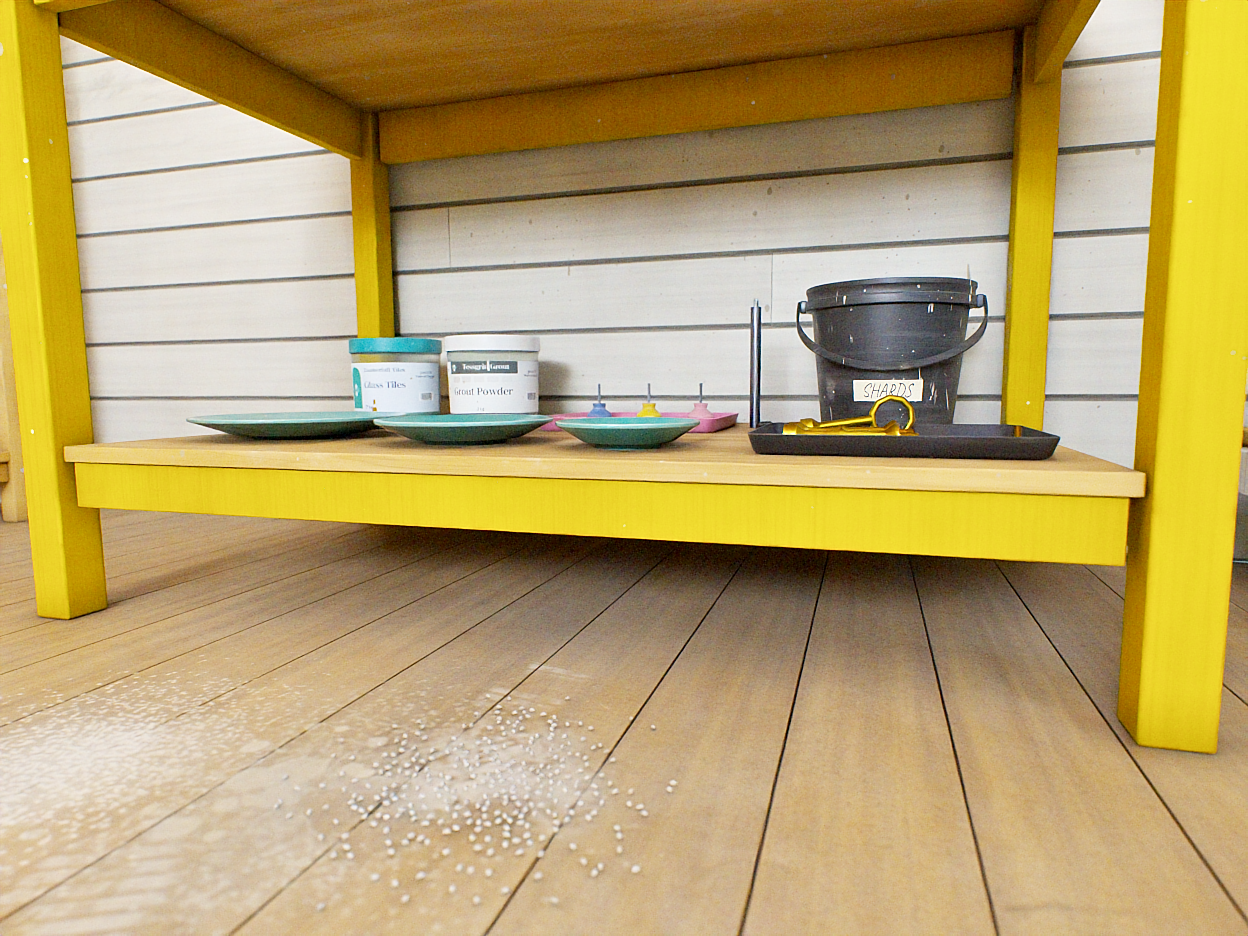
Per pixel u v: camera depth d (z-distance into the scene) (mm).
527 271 1379
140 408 1689
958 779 508
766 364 1269
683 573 1062
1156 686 543
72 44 1636
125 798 490
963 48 1078
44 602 873
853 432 713
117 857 430
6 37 799
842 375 971
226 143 1545
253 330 1574
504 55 1132
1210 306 509
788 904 388
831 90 1136
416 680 685
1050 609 884
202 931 371
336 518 757
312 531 1386
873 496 601
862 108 1126
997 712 610
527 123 1283
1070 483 554
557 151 1338
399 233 1449
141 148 1611
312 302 1524
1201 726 537
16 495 1500
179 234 1605
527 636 802
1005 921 374
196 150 1569
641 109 1223
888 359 933
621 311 1334
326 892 399
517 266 1389
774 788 506
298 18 1013
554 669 709
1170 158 518
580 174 1330
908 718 601
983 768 522
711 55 1137
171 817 470
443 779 513
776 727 587
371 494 742
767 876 410
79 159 1665
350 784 507
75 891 401
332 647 772
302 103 1216
